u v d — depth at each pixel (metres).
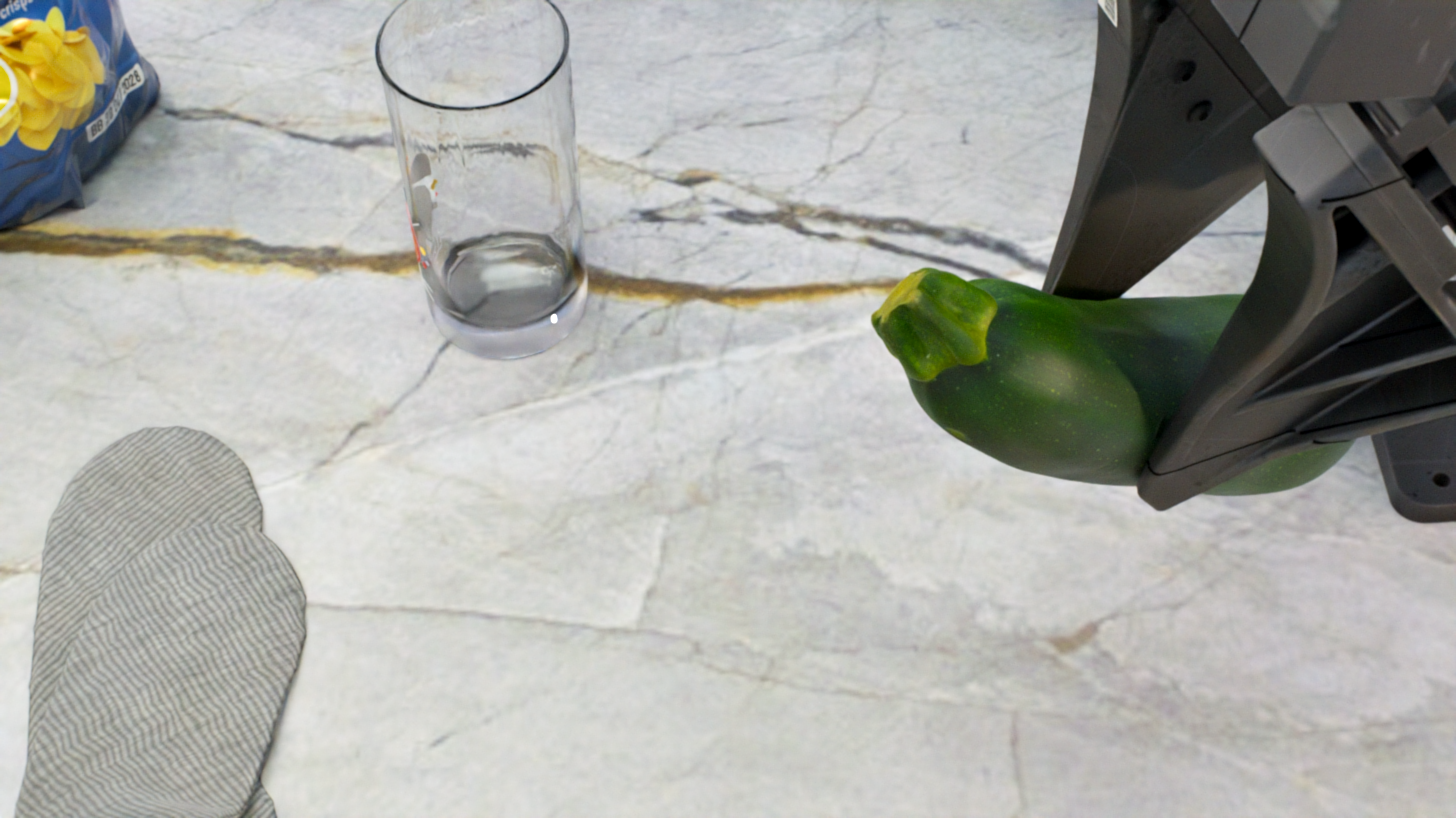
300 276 0.818
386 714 0.705
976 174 0.845
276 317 0.806
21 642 0.723
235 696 0.703
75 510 0.751
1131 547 0.741
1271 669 0.712
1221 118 0.501
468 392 0.784
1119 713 0.703
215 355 0.795
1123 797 0.685
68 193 0.828
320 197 0.842
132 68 0.844
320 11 0.904
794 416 0.776
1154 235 0.522
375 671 0.715
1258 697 0.706
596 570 0.738
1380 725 0.699
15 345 0.799
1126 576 0.734
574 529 0.748
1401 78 0.359
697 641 0.721
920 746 0.696
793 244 0.825
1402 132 0.404
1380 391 0.486
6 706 0.709
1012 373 0.447
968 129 0.860
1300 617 0.724
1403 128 0.403
